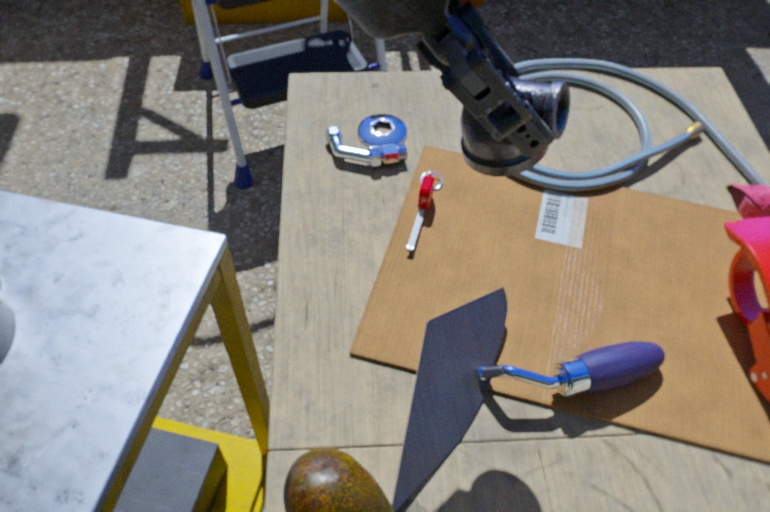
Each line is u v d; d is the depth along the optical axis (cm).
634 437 60.5
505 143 45.1
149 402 65.6
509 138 42.3
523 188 78.3
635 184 79.7
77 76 223.6
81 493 59.2
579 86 90.7
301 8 239.3
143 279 73.4
